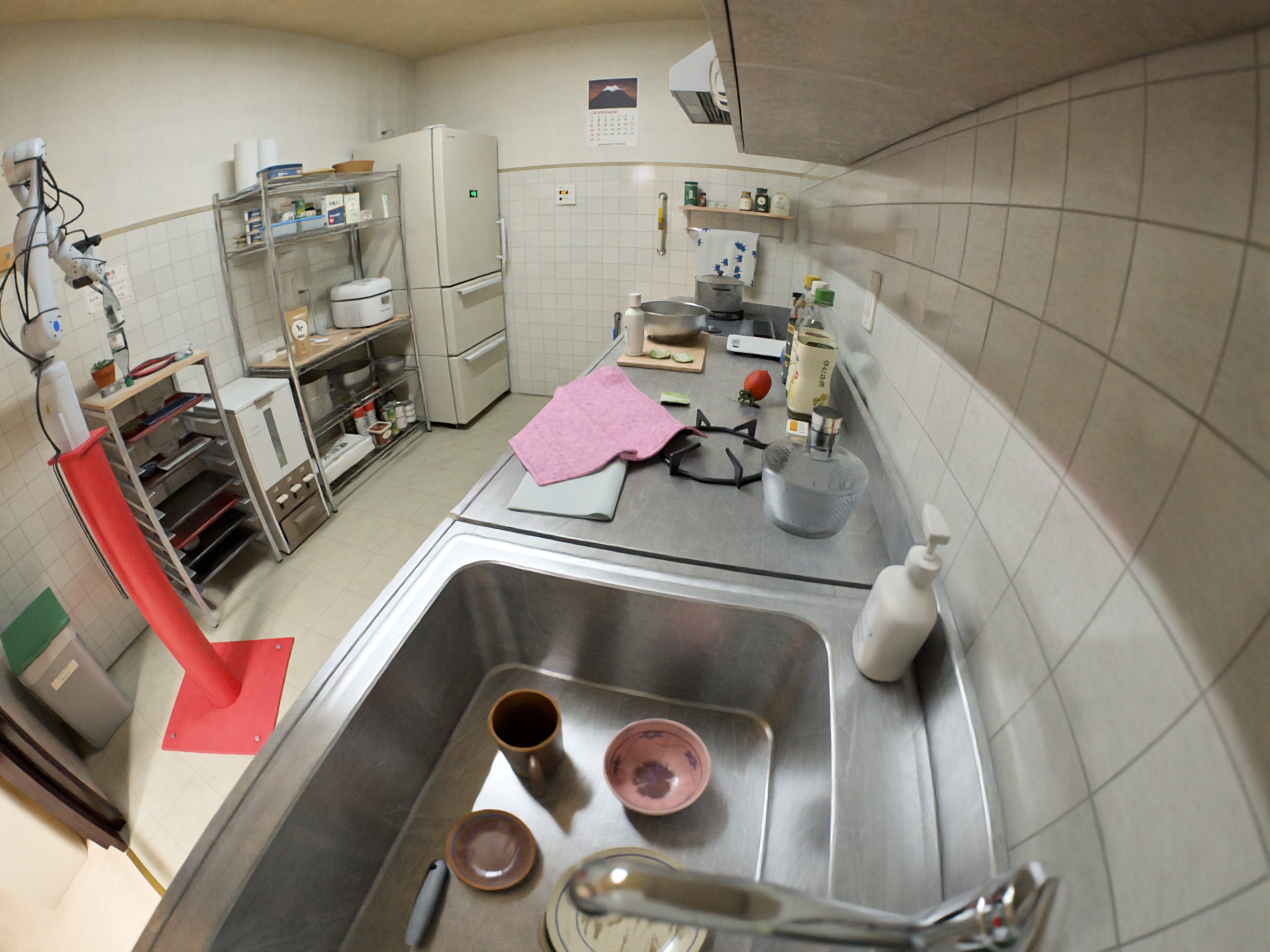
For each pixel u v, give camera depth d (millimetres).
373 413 2449
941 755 311
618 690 612
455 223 2175
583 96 2132
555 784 492
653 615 536
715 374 1130
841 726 368
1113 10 71
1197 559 119
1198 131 75
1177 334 136
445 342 2450
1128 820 109
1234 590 89
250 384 1599
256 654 1281
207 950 140
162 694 1048
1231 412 99
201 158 1144
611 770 476
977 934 116
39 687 581
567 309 2859
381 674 410
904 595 371
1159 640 136
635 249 2568
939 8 165
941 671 359
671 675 579
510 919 345
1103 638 185
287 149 1564
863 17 217
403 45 1818
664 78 1992
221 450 1527
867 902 228
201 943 141
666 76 1983
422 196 2028
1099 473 215
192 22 743
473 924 334
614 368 1050
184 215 1178
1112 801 128
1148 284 155
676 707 590
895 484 590
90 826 469
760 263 2438
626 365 1159
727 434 856
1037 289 289
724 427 863
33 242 370
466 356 2574
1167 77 78
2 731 327
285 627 1419
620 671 598
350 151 1961
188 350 1166
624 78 2031
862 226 911
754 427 836
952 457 463
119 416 1118
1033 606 272
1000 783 242
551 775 502
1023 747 232
